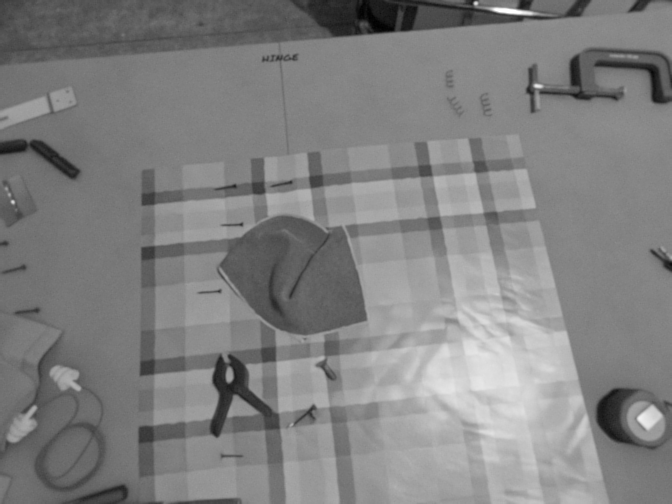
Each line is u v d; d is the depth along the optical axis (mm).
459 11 1444
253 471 608
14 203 710
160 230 704
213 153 742
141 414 629
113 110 765
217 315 667
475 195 720
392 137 750
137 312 669
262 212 712
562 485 603
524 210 713
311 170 733
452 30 811
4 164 737
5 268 688
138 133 753
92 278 684
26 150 744
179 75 785
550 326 662
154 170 733
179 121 759
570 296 675
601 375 643
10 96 773
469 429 623
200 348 654
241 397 635
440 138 750
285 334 659
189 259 691
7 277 684
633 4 1330
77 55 1729
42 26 1767
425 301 673
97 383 641
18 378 627
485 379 641
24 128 756
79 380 642
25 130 755
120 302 673
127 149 745
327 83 780
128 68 789
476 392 636
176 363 648
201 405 632
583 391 637
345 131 754
